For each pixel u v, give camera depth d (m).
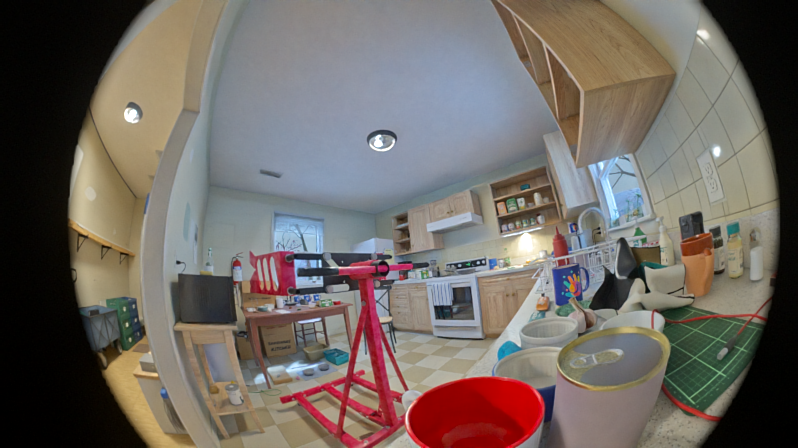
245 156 1.697
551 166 1.952
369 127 1.832
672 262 0.298
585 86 0.291
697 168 0.175
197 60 0.318
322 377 1.548
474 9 0.751
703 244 0.110
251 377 1.198
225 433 0.325
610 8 0.183
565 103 0.627
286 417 0.793
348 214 4.105
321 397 1.177
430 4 0.721
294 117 1.440
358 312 3.597
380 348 0.924
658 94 0.212
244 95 0.987
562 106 0.648
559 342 0.193
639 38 0.160
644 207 0.608
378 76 1.252
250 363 1.493
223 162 1.623
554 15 0.307
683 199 0.270
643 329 0.069
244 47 0.619
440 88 1.454
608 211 1.236
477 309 2.402
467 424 0.118
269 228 2.700
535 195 2.502
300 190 2.875
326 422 0.751
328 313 1.921
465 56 1.138
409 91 1.455
